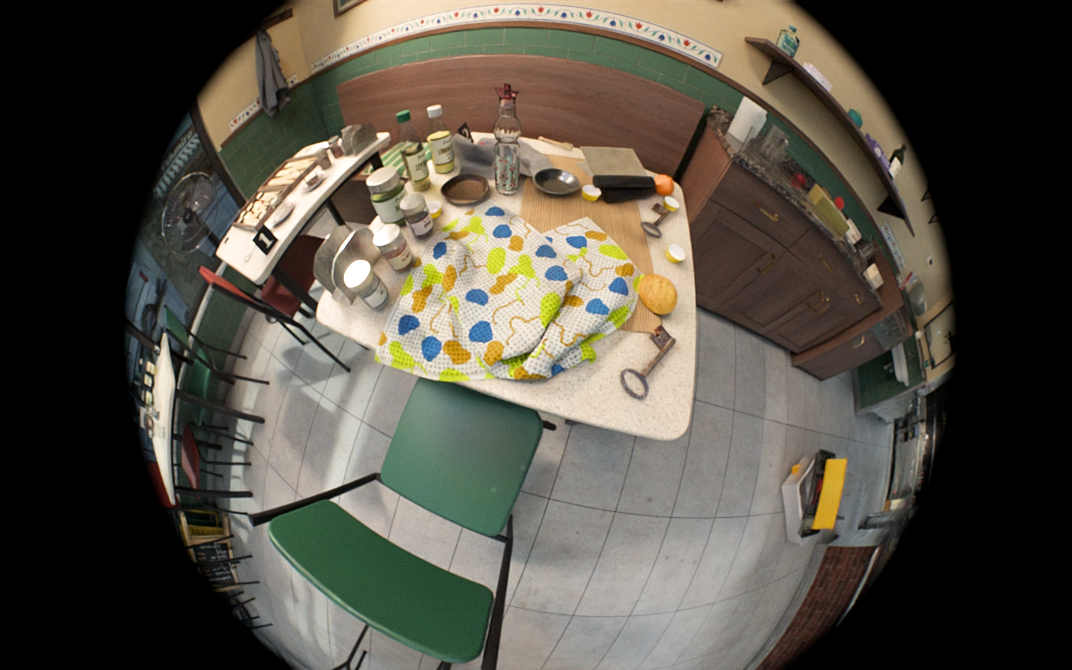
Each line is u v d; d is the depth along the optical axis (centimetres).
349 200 118.4
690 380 37.0
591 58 63.4
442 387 61.0
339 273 32.0
